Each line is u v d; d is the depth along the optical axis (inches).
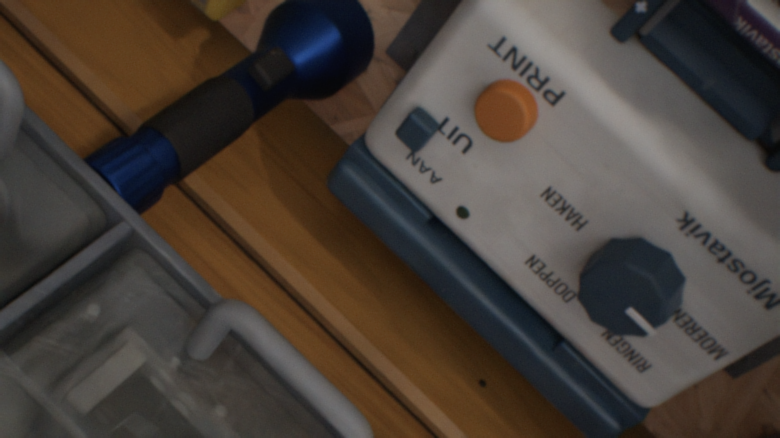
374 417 17.44
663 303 14.07
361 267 18.88
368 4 17.47
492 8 13.97
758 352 16.48
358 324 18.24
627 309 14.48
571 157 14.42
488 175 15.45
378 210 16.90
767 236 13.58
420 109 15.39
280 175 19.21
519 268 16.06
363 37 17.49
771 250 13.54
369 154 16.79
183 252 17.60
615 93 13.82
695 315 14.60
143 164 14.70
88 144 17.94
